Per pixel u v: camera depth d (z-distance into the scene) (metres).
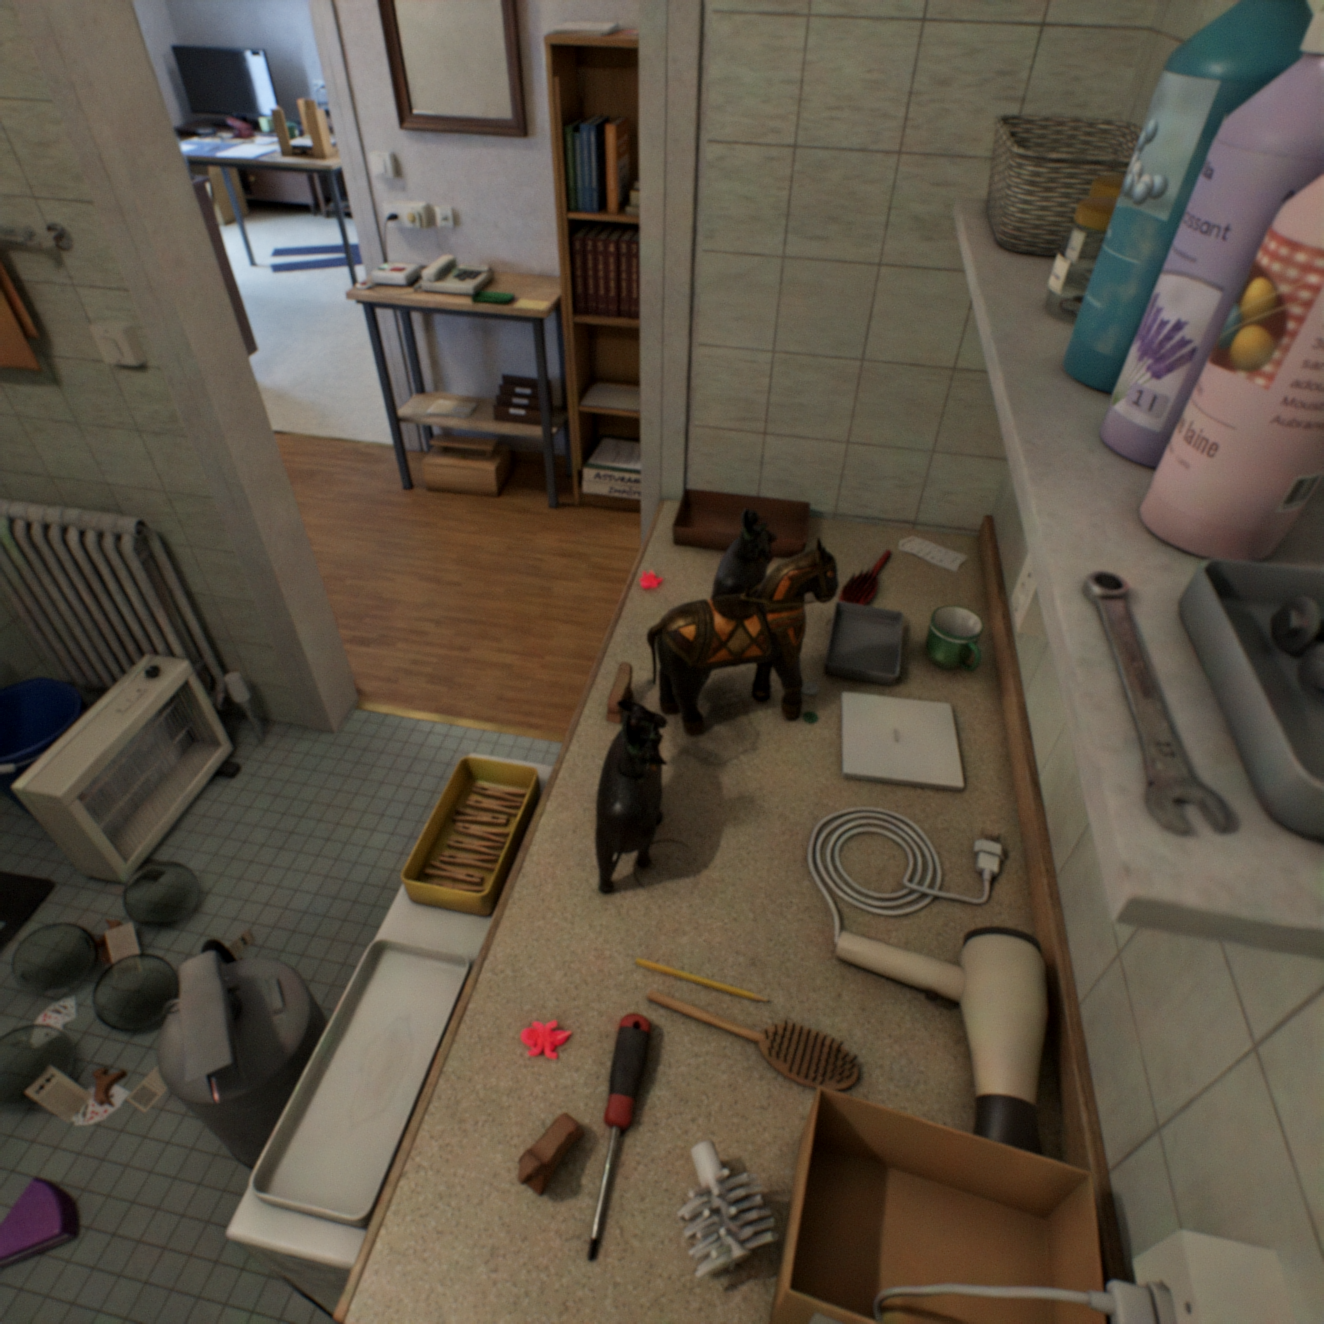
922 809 1.052
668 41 1.132
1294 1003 0.504
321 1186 0.768
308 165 4.437
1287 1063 0.502
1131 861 0.319
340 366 4.249
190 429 1.733
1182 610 0.427
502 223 2.900
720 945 0.906
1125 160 0.828
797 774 1.091
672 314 1.376
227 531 1.922
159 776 2.106
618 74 2.528
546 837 1.009
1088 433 0.592
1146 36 1.041
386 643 2.638
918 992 0.870
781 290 1.327
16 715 2.123
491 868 1.019
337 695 2.324
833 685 1.220
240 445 1.779
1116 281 0.602
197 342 1.615
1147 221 0.570
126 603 1.966
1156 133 0.550
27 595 2.012
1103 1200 0.687
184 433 1.757
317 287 5.142
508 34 2.506
